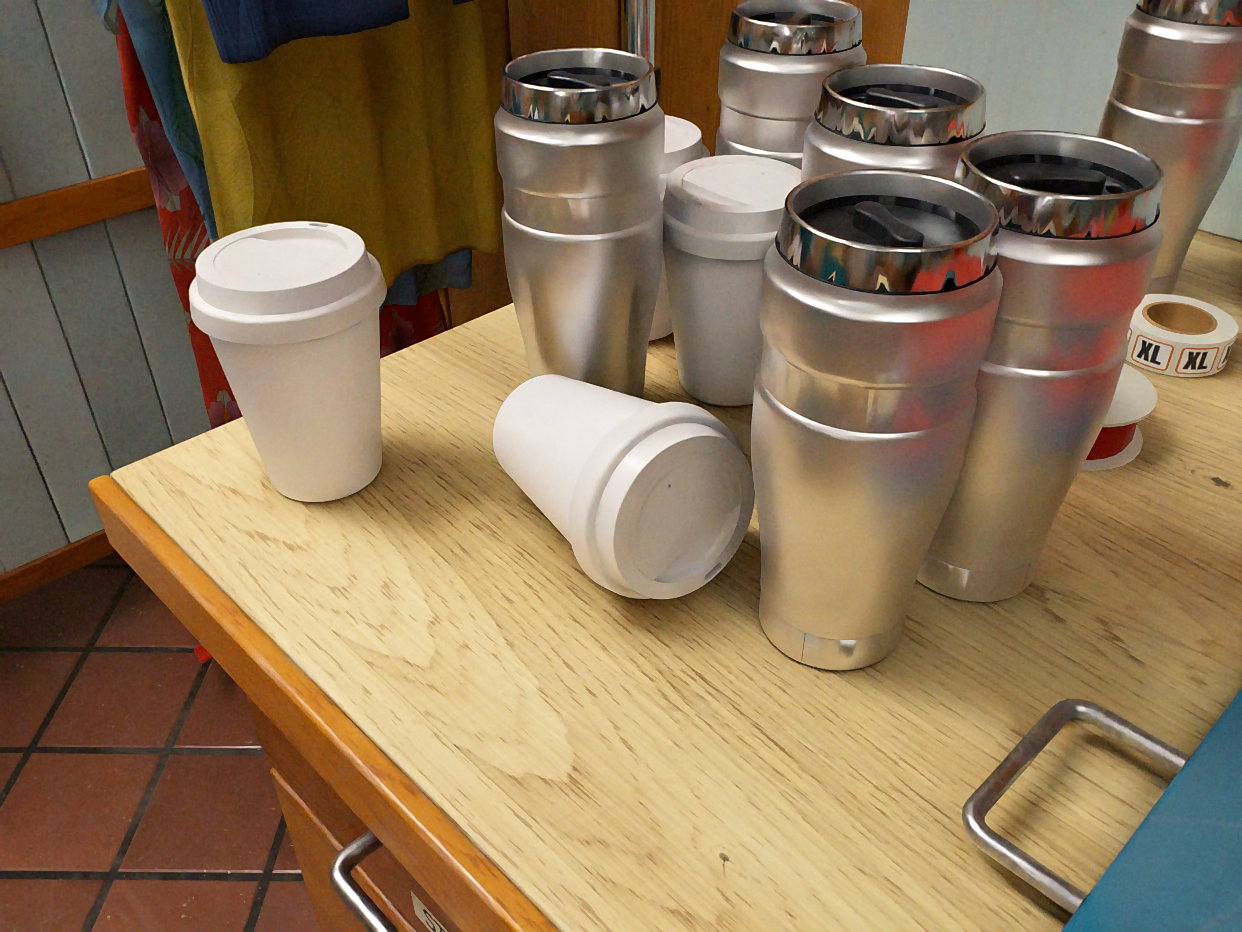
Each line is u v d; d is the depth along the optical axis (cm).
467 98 118.7
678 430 44.9
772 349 38.2
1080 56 83.3
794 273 36.0
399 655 46.4
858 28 58.2
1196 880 35.0
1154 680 44.9
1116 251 37.9
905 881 37.4
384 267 119.3
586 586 50.0
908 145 45.4
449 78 117.2
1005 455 42.8
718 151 63.1
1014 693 44.4
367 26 93.3
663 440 44.4
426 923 54.0
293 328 47.5
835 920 36.2
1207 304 67.4
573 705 44.1
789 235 36.0
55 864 140.2
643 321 55.8
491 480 56.8
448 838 38.9
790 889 37.2
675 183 56.8
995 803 40.0
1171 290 72.8
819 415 37.6
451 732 43.0
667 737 42.7
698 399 62.7
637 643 46.9
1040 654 46.2
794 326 36.3
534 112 48.4
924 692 44.5
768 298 37.5
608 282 52.6
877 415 36.7
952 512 46.1
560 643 47.0
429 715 43.7
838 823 39.3
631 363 57.1
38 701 163.1
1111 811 39.7
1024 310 39.1
